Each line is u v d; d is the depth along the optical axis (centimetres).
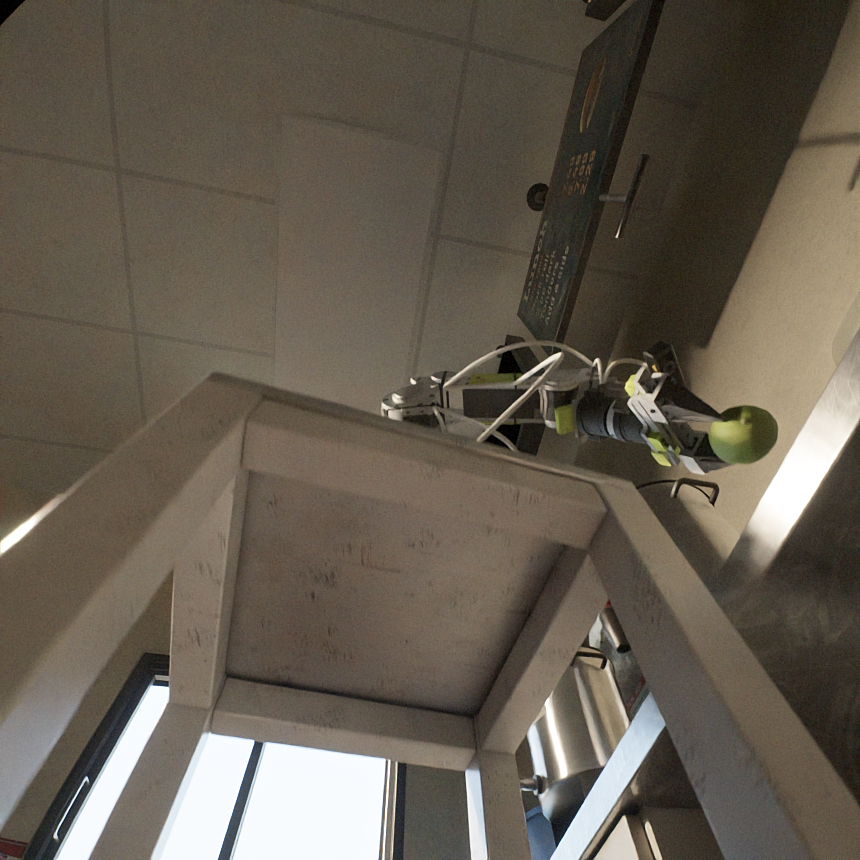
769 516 37.2
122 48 160.7
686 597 26.0
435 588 40.1
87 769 141.3
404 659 44.0
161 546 20.0
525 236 194.1
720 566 73.3
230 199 183.5
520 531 33.1
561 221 146.8
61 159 174.9
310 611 40.7
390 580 39.5
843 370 32.7
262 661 43.4
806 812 16.5
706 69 170.5
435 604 40.9
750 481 123.6
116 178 178.6
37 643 13.6
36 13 153.5
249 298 200.8
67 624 14.4
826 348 106.8
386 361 214.7
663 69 170.1
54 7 153.5
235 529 33.9
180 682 38.9
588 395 70.3
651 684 24.5
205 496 24.4
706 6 162.1
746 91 148.0
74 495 18.9
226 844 133.1
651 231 195.1
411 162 179.4
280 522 36.4
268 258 193.9
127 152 174.9
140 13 156.6
